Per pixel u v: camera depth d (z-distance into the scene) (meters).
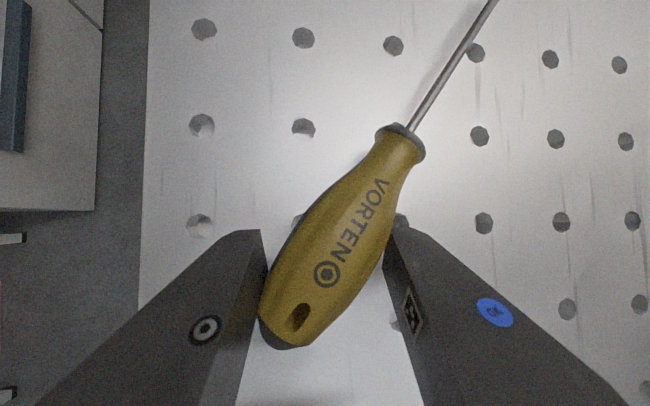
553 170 0.136
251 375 0.110
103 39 0.900
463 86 0.132
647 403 0.134
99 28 0.876
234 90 0.116
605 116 0.143
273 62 0.120
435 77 0.130
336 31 0.125
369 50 0.126
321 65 0.123
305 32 0.126
